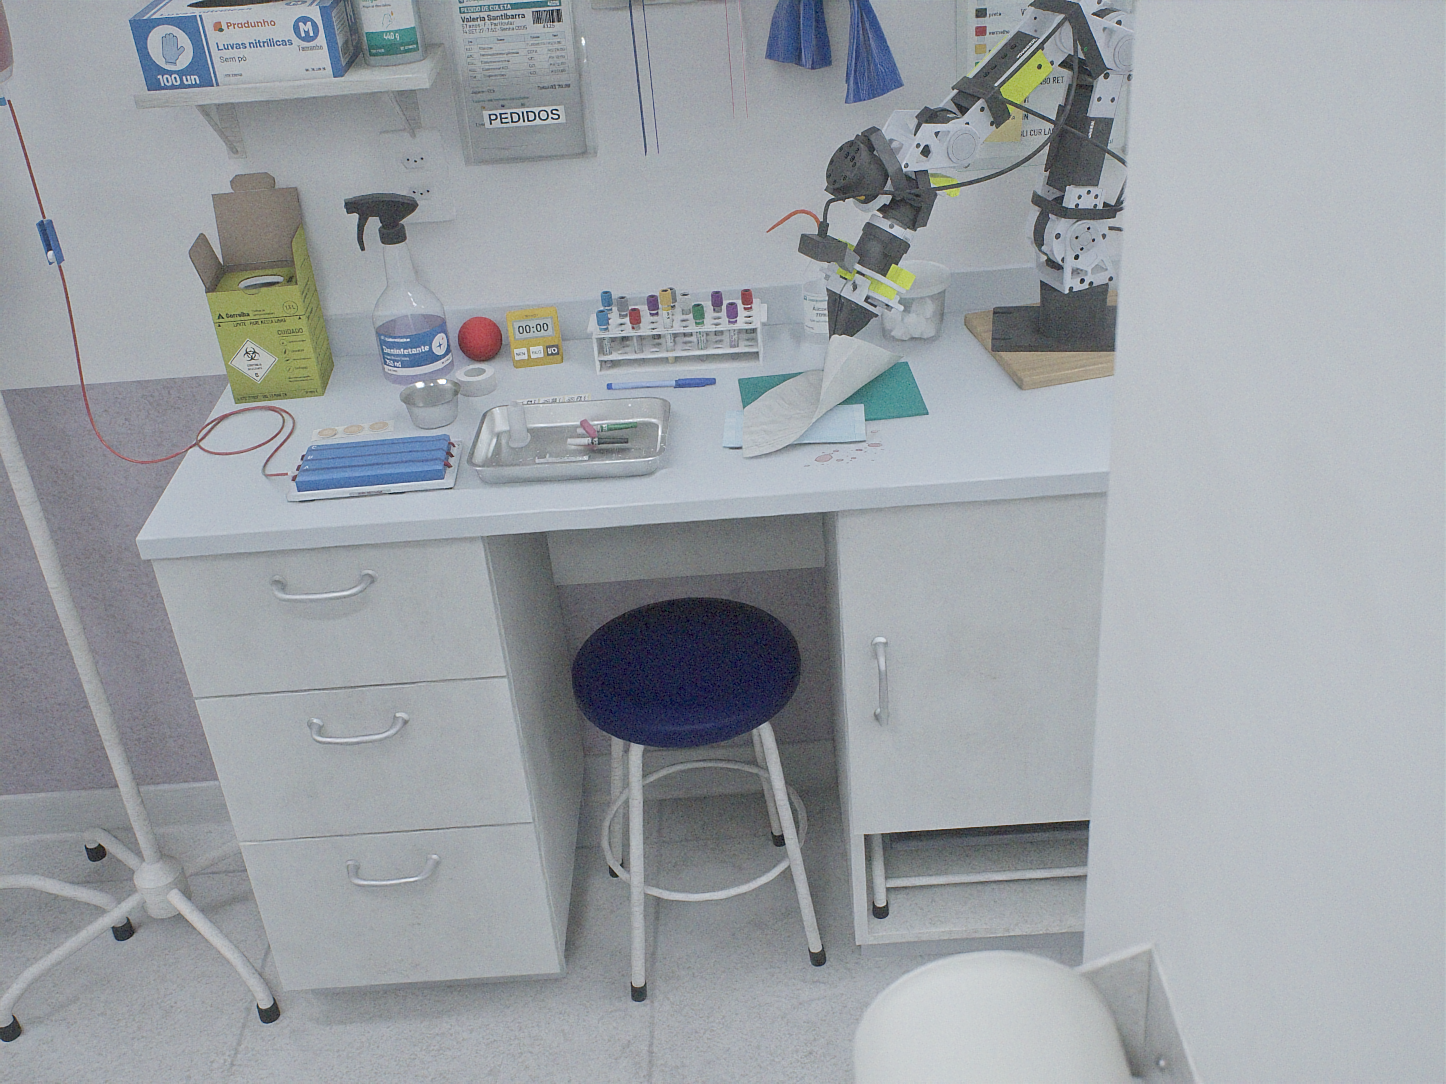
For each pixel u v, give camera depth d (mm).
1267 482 478
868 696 2033
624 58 2087
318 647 1981
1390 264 374
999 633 1985
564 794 2425
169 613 1952
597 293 2255
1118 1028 694
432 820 2128
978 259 2237
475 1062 2258
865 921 2262
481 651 1988
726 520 2416
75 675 2583
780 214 2199
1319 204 418
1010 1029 611
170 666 2577
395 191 2162
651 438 1995
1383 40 370
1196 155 529
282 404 2162
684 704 2106
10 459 2079
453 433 2049
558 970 2275
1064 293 2061
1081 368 2036
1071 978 646
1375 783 407
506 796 2109
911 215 1917
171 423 2352
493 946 2249
